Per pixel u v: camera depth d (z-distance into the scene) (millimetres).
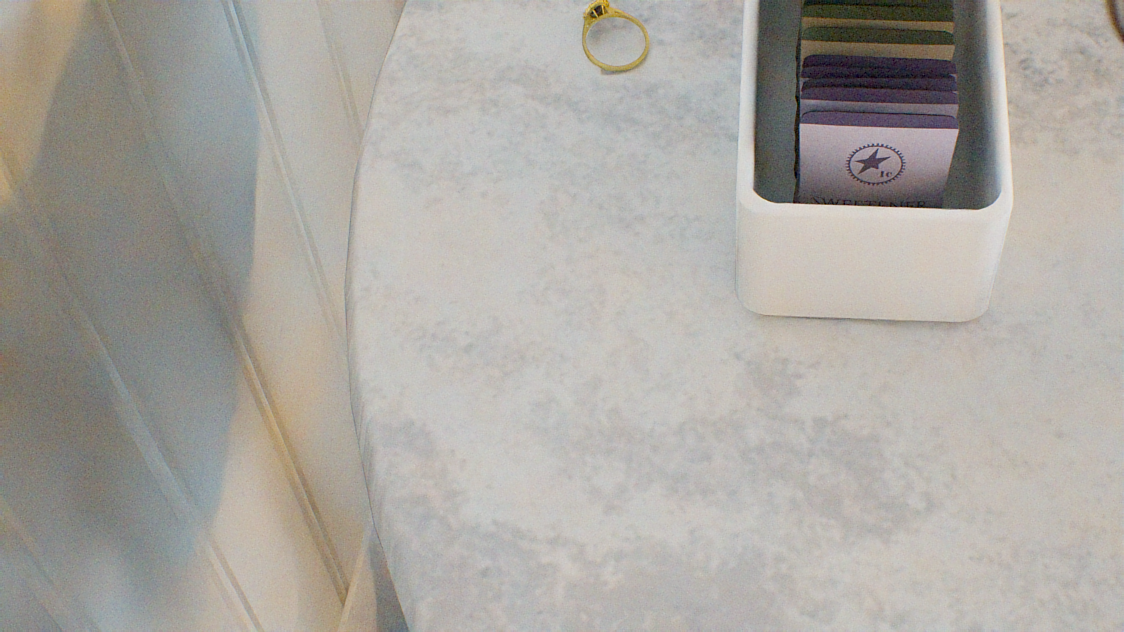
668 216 487
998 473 438
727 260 478
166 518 754
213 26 738
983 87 459
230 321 806
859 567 427
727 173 494
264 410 870
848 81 422
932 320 459
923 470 440
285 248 868
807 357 460
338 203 946
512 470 448
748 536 434
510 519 440
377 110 514
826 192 442
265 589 901
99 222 652
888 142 424
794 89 502
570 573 431
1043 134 494
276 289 863
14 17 565
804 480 441
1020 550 427
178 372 749
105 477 685
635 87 513
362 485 1064
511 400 459
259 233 828
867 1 437
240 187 795
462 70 520
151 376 720
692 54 518
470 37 527
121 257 676
